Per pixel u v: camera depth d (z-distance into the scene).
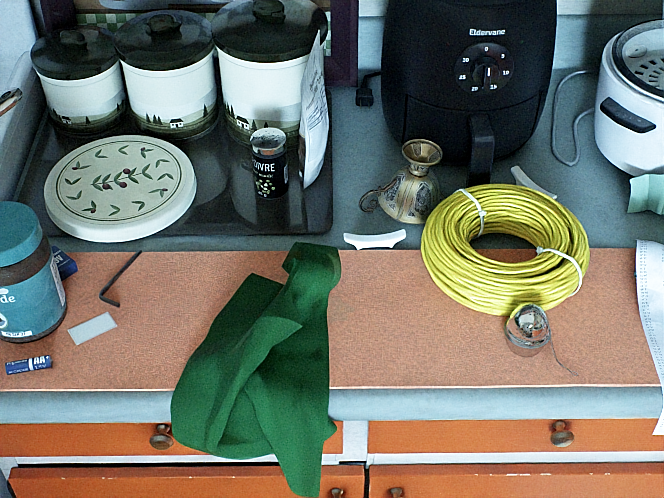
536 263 1.072
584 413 1.025
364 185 1.279
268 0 1.235
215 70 1.435
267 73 1.232
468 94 1.188
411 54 1.192
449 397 1.021
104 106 1.330
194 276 1.152
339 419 1.031
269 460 1.198
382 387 1.029
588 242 1.195
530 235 1.158
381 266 1.161
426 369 1.045
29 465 1.276
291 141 1.320
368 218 1.231
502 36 1.140
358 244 1.179
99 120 1.340
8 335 1.058
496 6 1.123
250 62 1.221
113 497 1.224
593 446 1.145
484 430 1.120
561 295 1.080
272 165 1.205
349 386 1.028
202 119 1.335
